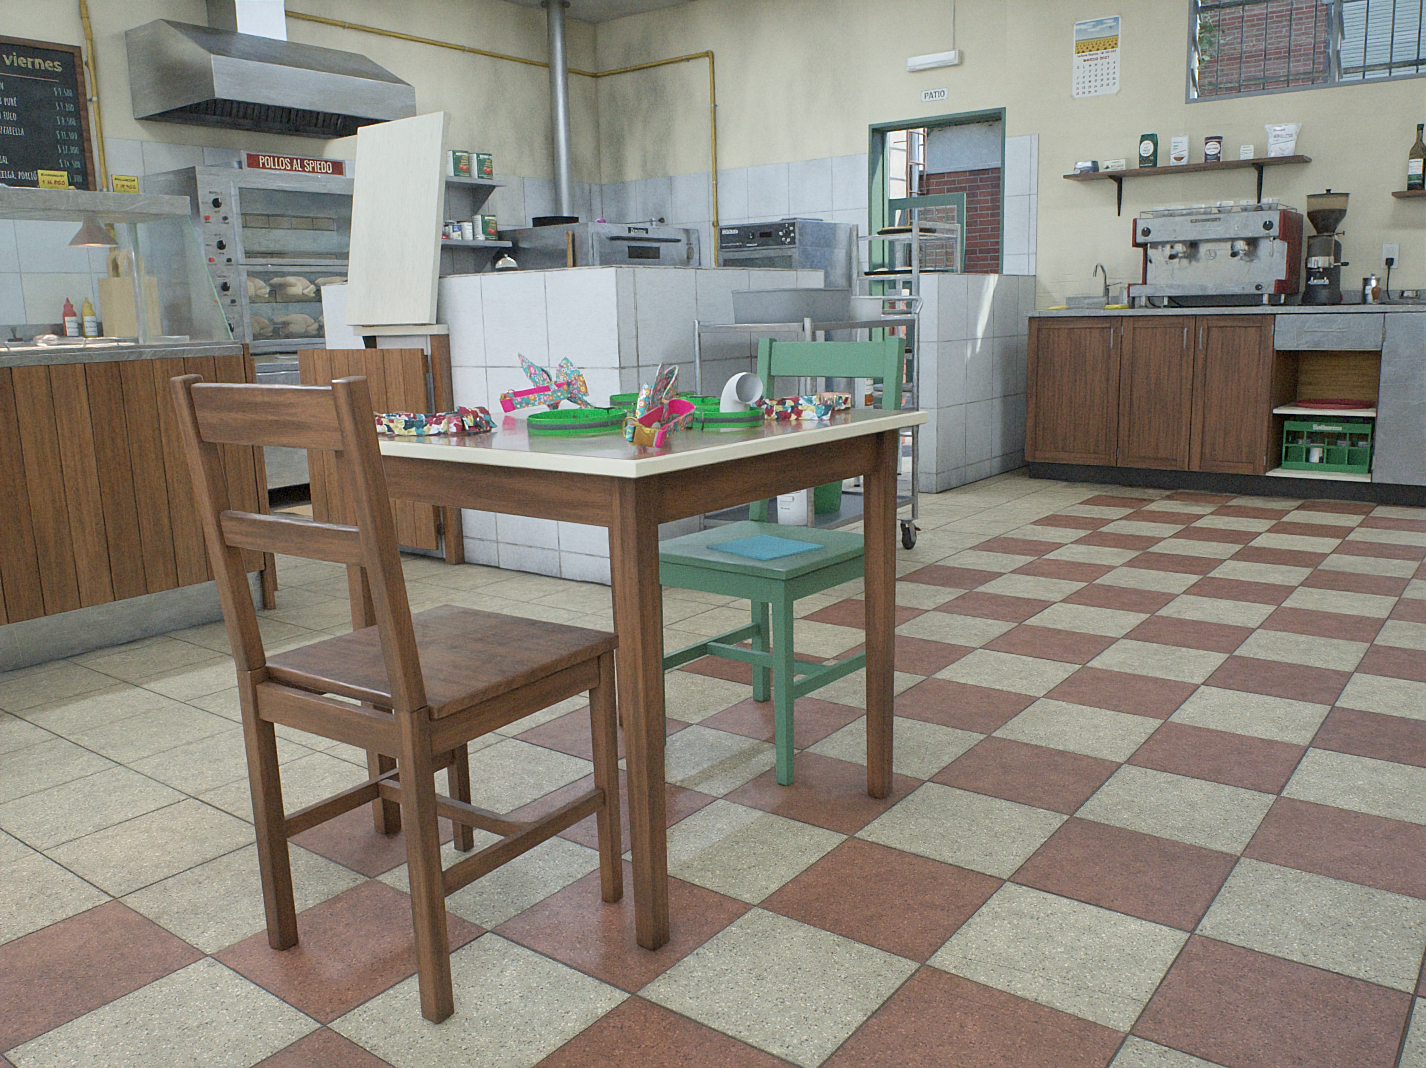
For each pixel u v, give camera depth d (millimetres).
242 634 1638
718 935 1760
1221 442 5569
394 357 4383
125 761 2521
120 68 5623
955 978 1629
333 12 6534
